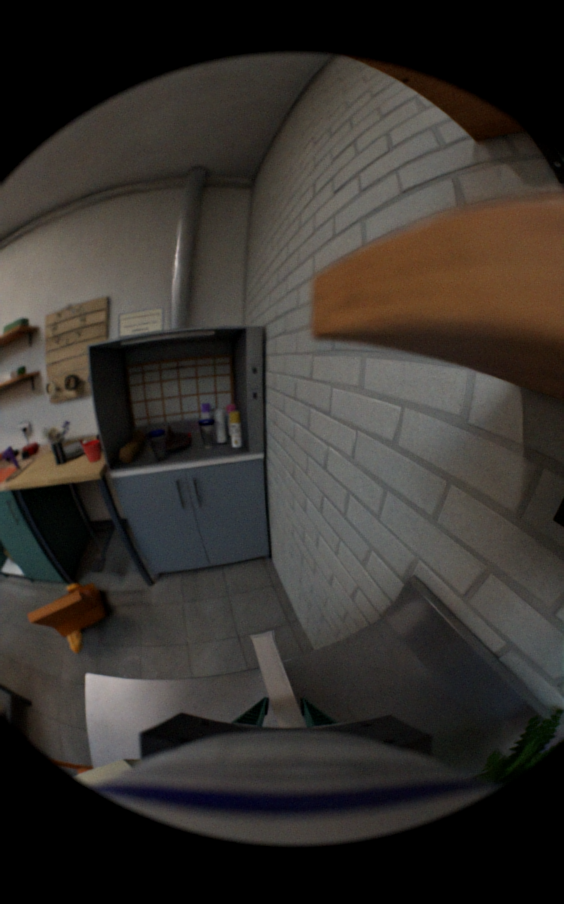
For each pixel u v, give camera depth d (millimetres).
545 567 118
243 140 459
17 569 672
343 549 550
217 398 1451
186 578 1292
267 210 761
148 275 1056
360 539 478
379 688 219
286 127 327
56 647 444
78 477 767
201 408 1433
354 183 250
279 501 1106
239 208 1047
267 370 1031
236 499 1228
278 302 777
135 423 1283
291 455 846
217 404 1466
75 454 924
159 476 1015
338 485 549
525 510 155
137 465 964
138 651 713
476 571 208
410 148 100
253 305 1171
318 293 57
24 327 611
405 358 305
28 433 986
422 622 265
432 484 287
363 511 459
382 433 380
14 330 540
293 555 994
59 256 609
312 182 370
